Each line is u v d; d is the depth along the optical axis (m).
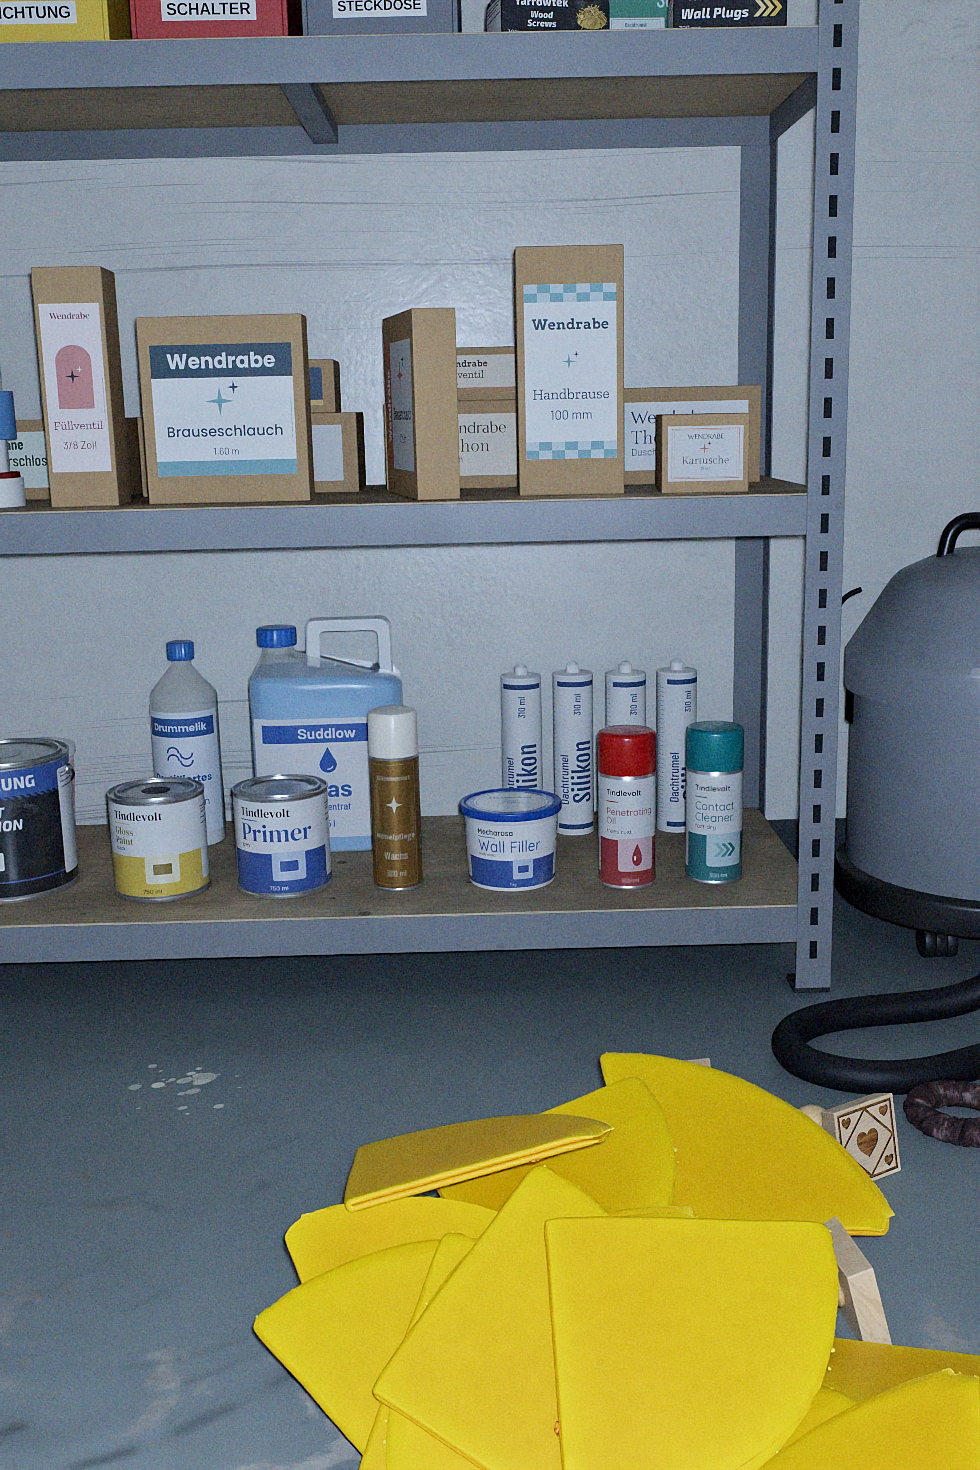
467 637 1.896
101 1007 1.586
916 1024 1.495
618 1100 1.114
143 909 1.596
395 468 1.603
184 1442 0.910
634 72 1.378
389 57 1.372
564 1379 0.828
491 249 1.792
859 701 1.682
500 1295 0.894
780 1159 1.091
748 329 1.813
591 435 1.516
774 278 1.766
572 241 1.792
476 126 1.755
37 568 1.868
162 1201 1.191
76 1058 1.461
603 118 1.749
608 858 1.625
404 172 1.771
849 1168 1.089
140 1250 1.121
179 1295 1.063
